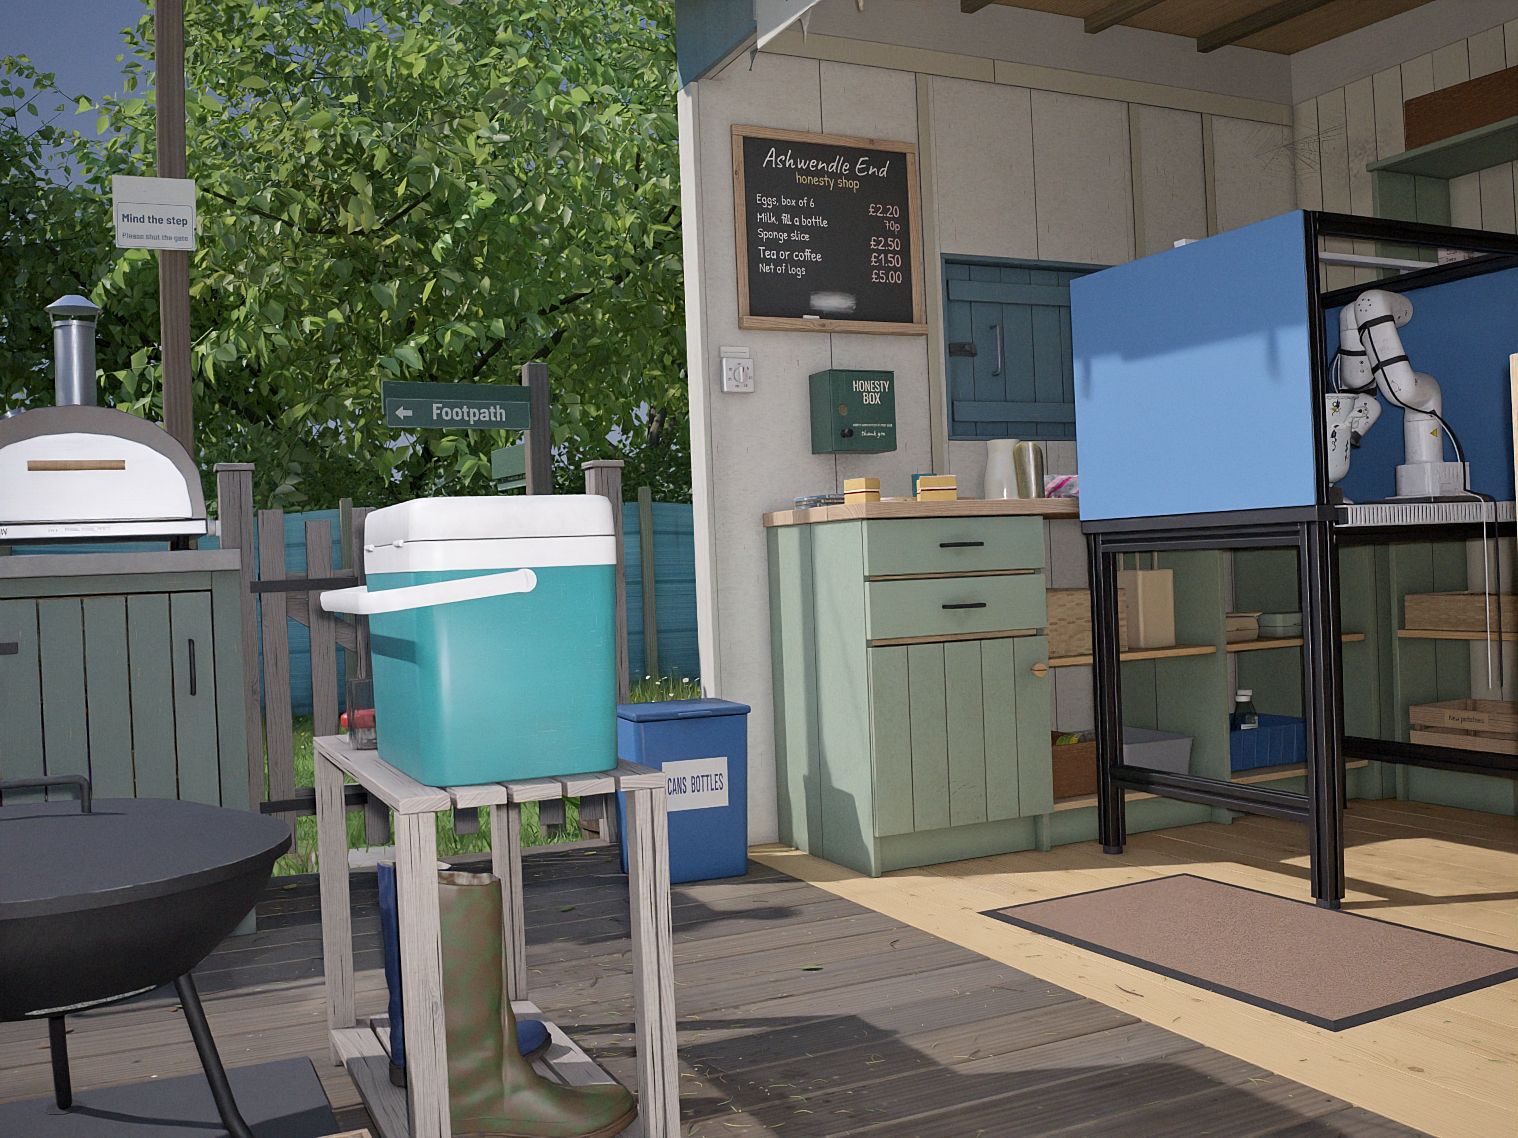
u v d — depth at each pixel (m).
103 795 2.897
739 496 3.807
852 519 3.397
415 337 9.906
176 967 1.664
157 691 2.946
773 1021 2.334
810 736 3.639
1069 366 4.339
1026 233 4.222
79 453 2.922
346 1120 1.958
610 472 3.931
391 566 1.741
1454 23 4.111
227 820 1.786
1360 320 3.106
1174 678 3.982
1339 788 2.878
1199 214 4.515
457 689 1.639
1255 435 2.985
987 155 4.167
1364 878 3.123
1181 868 3.315
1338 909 2.866
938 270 4.087
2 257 13.967
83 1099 2.042
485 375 12.830
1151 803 3.773
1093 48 4.345
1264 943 2.637
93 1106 2.013
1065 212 4.286
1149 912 2.908
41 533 2.903
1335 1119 1.818
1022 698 3.523
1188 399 3.167
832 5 3.953
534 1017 2.210
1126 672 4.171
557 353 16.390
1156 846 3.575
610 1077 2.100
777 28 3.251
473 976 1.671
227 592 3.014
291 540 10.628
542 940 2.905
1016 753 3.513
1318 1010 2.239
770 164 3.848
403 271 10.317
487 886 1.682
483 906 1.678
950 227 4.107
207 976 2.704
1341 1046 2.084
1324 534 2.881
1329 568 2.874
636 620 11.631
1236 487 3.042
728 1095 2.009
